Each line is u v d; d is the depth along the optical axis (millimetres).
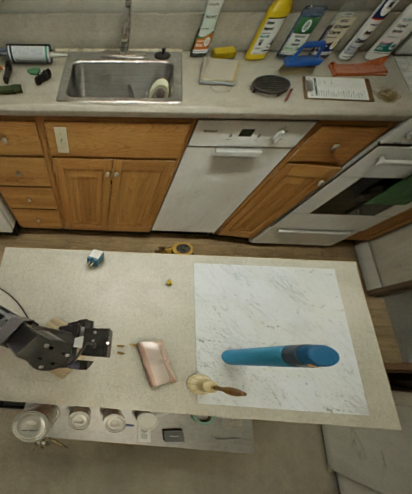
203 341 547
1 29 888
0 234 1719
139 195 1264
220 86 841
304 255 1634
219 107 806
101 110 837
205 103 814
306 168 1023
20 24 871
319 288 581
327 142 909
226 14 814
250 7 802
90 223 1559
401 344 1421
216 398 506
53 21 858
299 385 510
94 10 831
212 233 1667
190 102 818
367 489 1070
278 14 767
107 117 879
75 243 1717
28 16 849
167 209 1377
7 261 632
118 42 903
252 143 939
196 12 816
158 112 831
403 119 805
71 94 930
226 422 862
